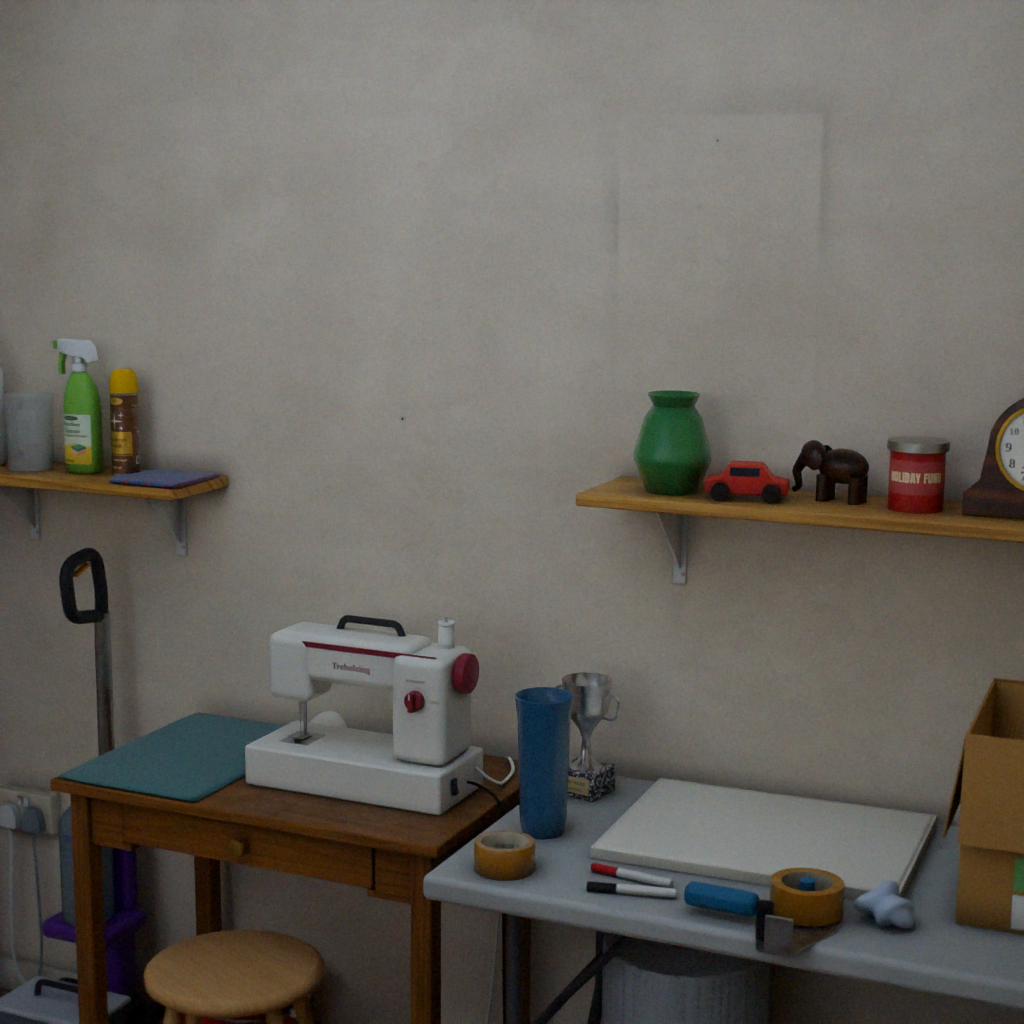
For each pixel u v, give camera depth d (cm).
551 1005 298.9
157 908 379.0
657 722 322.9
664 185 306.0
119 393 349.3
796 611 308.4
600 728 327.9
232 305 346.7
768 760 315.0
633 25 303.8
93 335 361.9
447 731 303.5
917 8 283.7
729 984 295.7
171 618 365.1
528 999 336.2
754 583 310.8
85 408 351.5
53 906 391.3
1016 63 278.7
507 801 312.6
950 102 283.9
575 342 317.7
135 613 368.8
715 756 319.2
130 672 371.8
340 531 344.7
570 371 319.0
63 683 379.9
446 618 308.5
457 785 306.7
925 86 285.1
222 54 338.6
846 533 302.4
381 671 306.6
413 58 322.0
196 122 343.5
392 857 295.2
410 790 302.8
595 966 298.0
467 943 347.6
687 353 309.2
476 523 331.9
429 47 320.4
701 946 256.8
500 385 325.2
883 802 307.3
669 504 291.6
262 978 303.7
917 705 302.0
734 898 256.6
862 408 297.8
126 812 316.8
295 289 340.2
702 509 289.3
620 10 304.3
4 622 384.1
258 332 345.2
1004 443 275.7
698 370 308.8
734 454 308.5
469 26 316.4
